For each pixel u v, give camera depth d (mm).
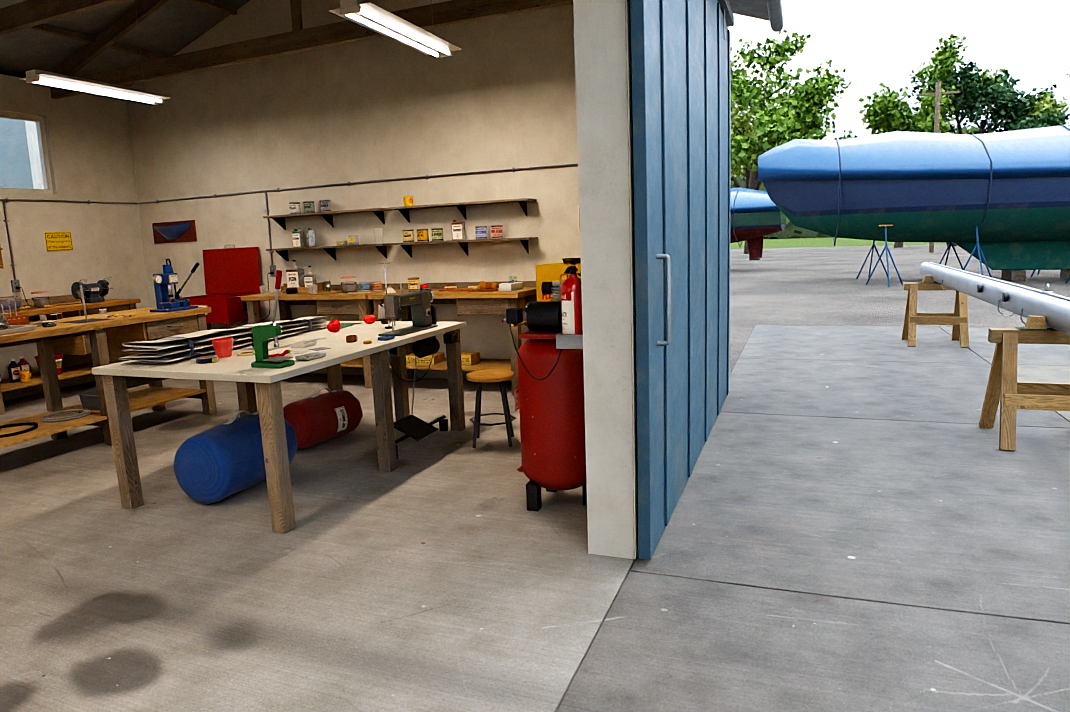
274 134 7238
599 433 2873
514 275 6541
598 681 2112
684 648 2264
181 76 7553
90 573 2944
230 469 3627
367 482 4002
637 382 2724
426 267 6863
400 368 5102
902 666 2103
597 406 2855
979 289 5582
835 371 6575
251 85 7237
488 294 5988
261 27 7068
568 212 6245
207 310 5708
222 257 7720
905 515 3222
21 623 2538
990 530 3012
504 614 2523
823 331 9182
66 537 3337
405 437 4536
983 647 2170
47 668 2249
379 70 6670
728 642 2285
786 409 5252
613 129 2633
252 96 7256
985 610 2382
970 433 4440
